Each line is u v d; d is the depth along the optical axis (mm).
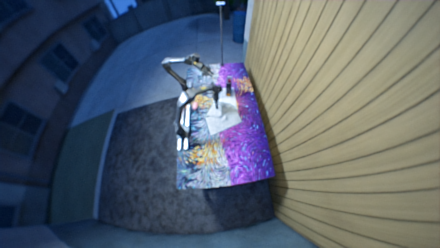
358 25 186
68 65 1954
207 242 946
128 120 2000
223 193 1406
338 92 368
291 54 668
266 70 1111
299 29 520
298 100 697
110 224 1037
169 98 2211
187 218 1248
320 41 401
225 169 844
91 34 2873
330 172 443
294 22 540
